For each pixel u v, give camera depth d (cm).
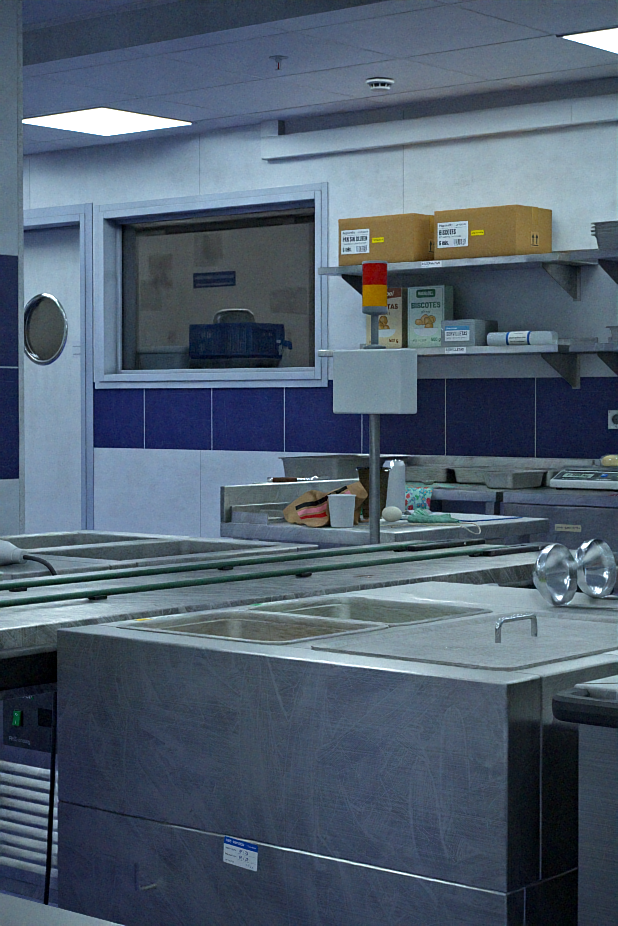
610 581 306.0
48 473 954.2
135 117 808.1
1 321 530.1
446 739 218.3
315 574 345.2
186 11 632.4
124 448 893.3
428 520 487.3
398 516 493.5
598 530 638.7
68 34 671.2
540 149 734.6
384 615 297.1
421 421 776.5
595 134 718.0
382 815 224.8
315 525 478.1
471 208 722.5
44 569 356.1
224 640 249.9
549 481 701.0
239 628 281.5
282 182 823.2
